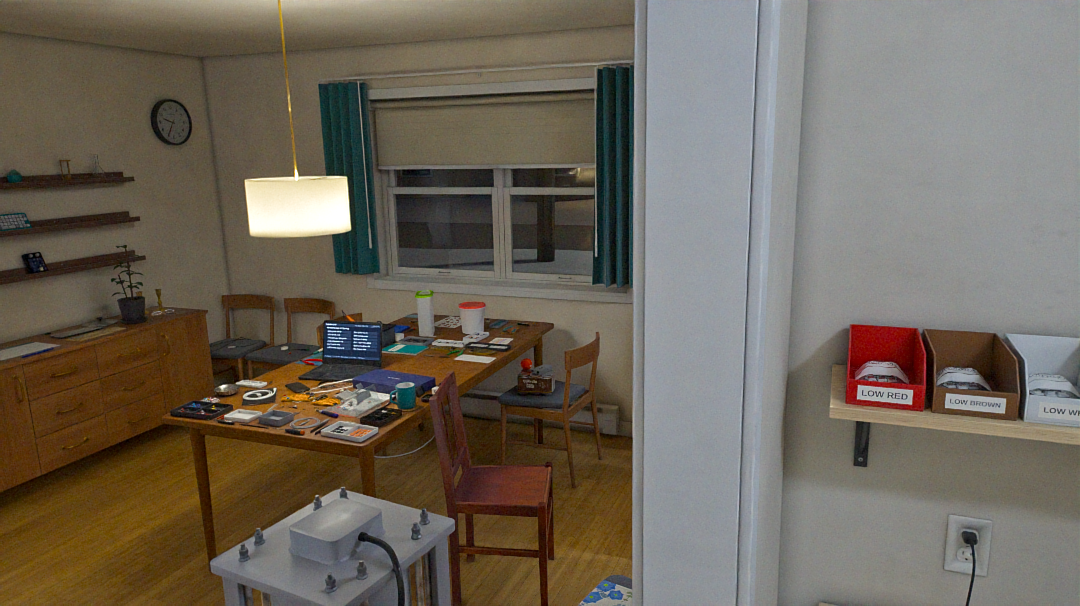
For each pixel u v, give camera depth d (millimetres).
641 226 757
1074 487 1341
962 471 1402
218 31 4177
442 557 1996
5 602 3187
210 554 3332
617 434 4774
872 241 1374
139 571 3379
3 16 3657
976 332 1324
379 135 5068
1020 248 1293
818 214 1398
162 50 4954
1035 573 1394
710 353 752
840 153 1363
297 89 5118
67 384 4096
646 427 795
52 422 4033
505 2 3461
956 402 1168
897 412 1188
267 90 5209
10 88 4178
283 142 5252
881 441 1443
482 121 4774
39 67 4316
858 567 1510
